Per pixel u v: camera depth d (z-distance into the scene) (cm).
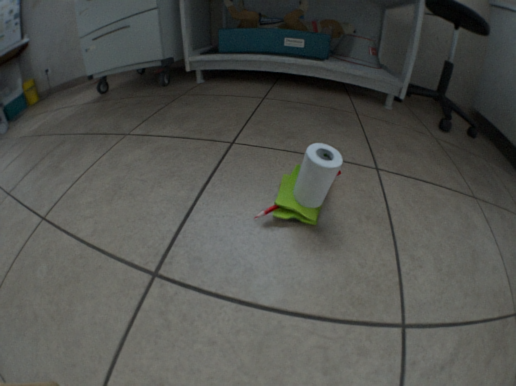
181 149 41.5
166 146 42.6
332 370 15.8
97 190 33.1
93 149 43.9
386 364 15.3
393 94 61.4
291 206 27.9
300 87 74.4
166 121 51.9
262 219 29.1
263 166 37.4
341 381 14.8
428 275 22.0
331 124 50.9
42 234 25.4
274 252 25.5
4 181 37.1
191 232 27.4
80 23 52.5
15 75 117.0
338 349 17.2
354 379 14.8
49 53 108.6
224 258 24.9
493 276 19.5
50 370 11.7
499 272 19.6
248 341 18.2
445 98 63.3
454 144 52.1
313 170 23.1
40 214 28.5
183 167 37.2
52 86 138.1
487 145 60.3
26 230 25.5
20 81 123.9
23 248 22.8
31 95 133.5
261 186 33.7
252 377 15.7
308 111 56.3
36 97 141.9
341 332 18.5
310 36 58.9
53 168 39.2
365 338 17.7
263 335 18.7
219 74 89.6
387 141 46.8
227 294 21.7
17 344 11.8
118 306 19.6
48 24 84.0
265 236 27.2
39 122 73.1
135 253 24.8
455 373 11.8
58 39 98.5
